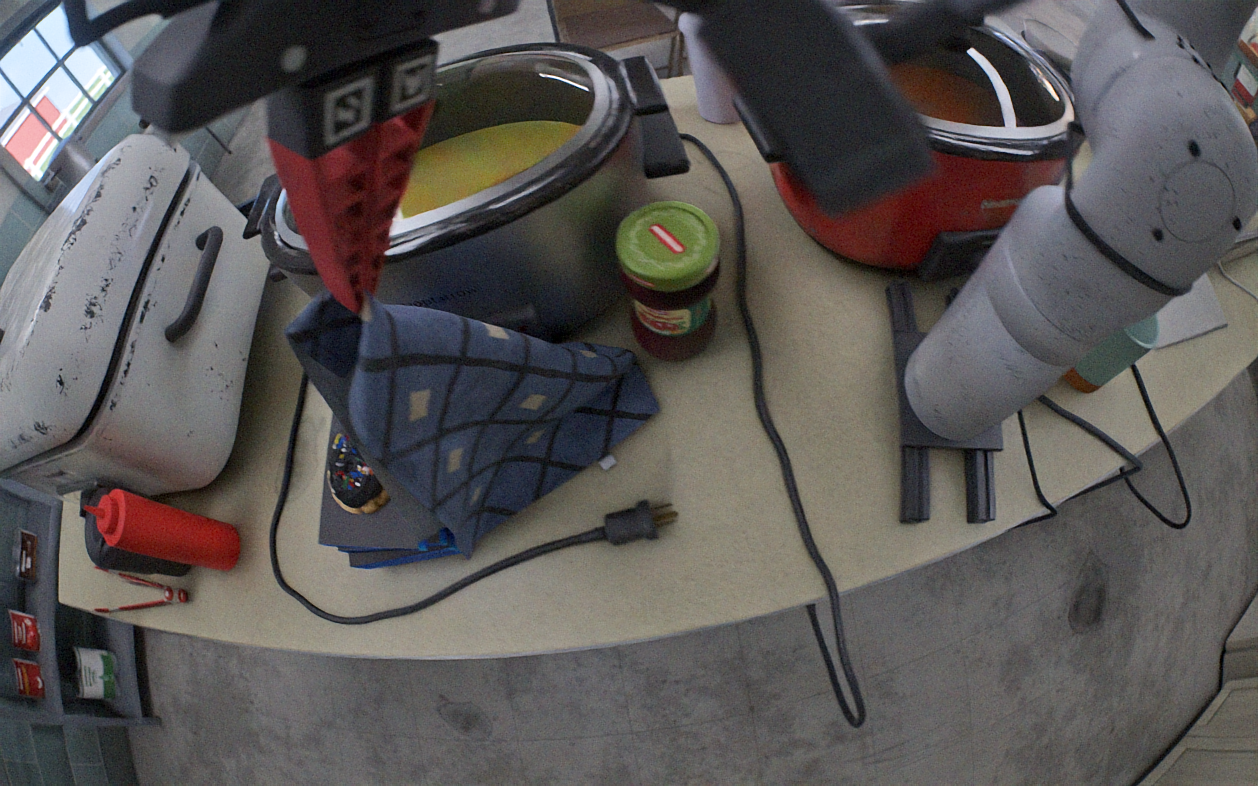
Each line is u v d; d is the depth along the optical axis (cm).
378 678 116.6
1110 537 88.0
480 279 32.8
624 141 30.8
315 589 39.1
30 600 85.7
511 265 32.4
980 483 30.7
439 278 31.8
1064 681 75.6
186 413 37.6
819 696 96.7
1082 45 10.3
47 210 125.0
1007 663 85.3
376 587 38.4
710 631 109.7
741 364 41.1
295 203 13.5
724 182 50.0
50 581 89.2
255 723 112.6
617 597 35.1
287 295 56.0
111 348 28.5
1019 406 25.4
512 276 33.5
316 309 18.8
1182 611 63.2
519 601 36.2
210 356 42.2
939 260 34.8
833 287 42.5
